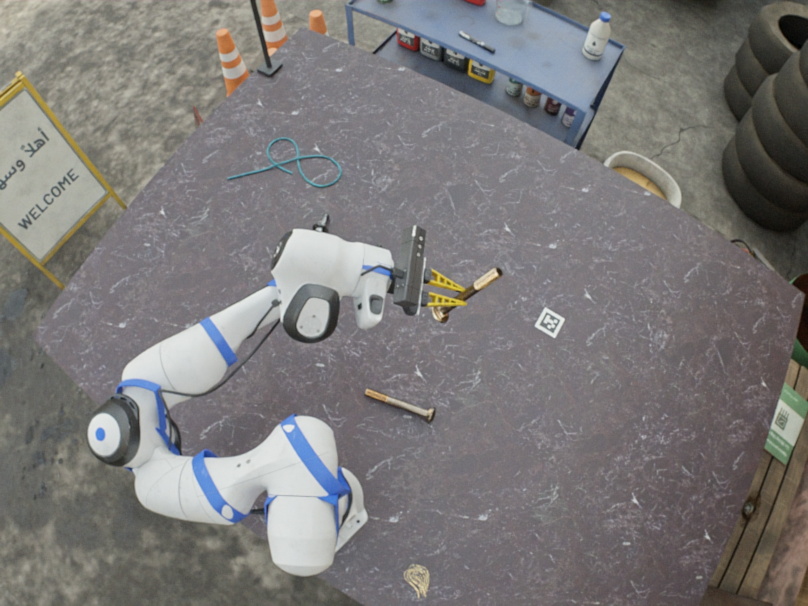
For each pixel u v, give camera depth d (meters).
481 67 1.959
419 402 1.190
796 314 1.281
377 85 1.530
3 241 2.275
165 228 1.344
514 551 1.068
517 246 1.337
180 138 2.494
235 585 1.755
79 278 1.287
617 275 1.313
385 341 1.241
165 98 2.599
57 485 1.850
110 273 1.293
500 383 1.208
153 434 0.818
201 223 1.350
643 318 1.271
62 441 1.923
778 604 1.353
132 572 1.742
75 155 1.900
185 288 1.281
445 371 1.217
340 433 1.161
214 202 1.374
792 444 1.528
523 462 1.142
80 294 1.270
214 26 2.819
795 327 1.266
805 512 1.487
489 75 1.978
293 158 1.427
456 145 1.450
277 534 0.732
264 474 0.765
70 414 1.969
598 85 1.597
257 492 0.807
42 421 1.948
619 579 1.037
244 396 1.186
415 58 2.079
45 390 2.002
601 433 1.165
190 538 1.813
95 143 2.496
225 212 1.362
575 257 1.329
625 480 1.124
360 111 1.491
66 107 2.607
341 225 1.351
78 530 1.786
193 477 0.770
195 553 1.792
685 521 1.083
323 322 0.833
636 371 1.220
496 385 1.206
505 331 1.254
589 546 1.069
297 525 0.730
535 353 1.235
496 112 1.499
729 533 1.066
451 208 1.374
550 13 1.728
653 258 1.334
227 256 1.315
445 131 1.468
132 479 1.885
